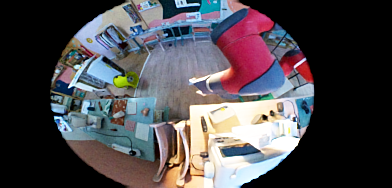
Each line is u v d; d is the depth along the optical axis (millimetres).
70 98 1501
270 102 370
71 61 1357
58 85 1087
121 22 1174
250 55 88
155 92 1446
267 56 77
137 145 432
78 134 531
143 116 518
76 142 340
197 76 1423
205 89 300
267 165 73
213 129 391
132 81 1583
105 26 1017
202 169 287
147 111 510
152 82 1559
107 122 555
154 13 1128
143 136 456
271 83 87
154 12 1094
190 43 1953
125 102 596
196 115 442
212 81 214
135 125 500
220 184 79
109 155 380
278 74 76
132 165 333
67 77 1455
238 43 88
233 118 393
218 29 92
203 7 957
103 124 555
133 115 535
